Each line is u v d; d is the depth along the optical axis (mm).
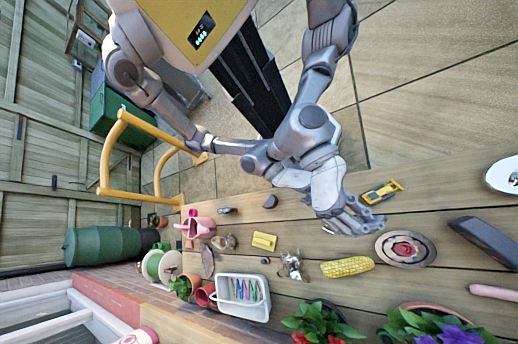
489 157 383
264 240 660
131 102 2569
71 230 1851
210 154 2052
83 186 2340
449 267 420
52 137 2159
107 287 1138
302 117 313
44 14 2306
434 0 1003
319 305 455
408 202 456
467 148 895
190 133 698
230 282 784
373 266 472
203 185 2092
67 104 2390
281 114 1040
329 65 412
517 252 326
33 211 1998
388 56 1113
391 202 476
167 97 571
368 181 509
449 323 326
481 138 871
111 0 351
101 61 2179
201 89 1954
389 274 469
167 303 959
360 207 333
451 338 287
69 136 2303
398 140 1058
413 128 1021
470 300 386
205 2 379
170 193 2506
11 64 1962
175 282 834
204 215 920
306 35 441
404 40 1071
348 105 1230
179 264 1250
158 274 1177
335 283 543
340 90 1266
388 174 483
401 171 468
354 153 1190
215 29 427
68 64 2455
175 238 2363
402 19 1083
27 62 2110
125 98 2485
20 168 1888
